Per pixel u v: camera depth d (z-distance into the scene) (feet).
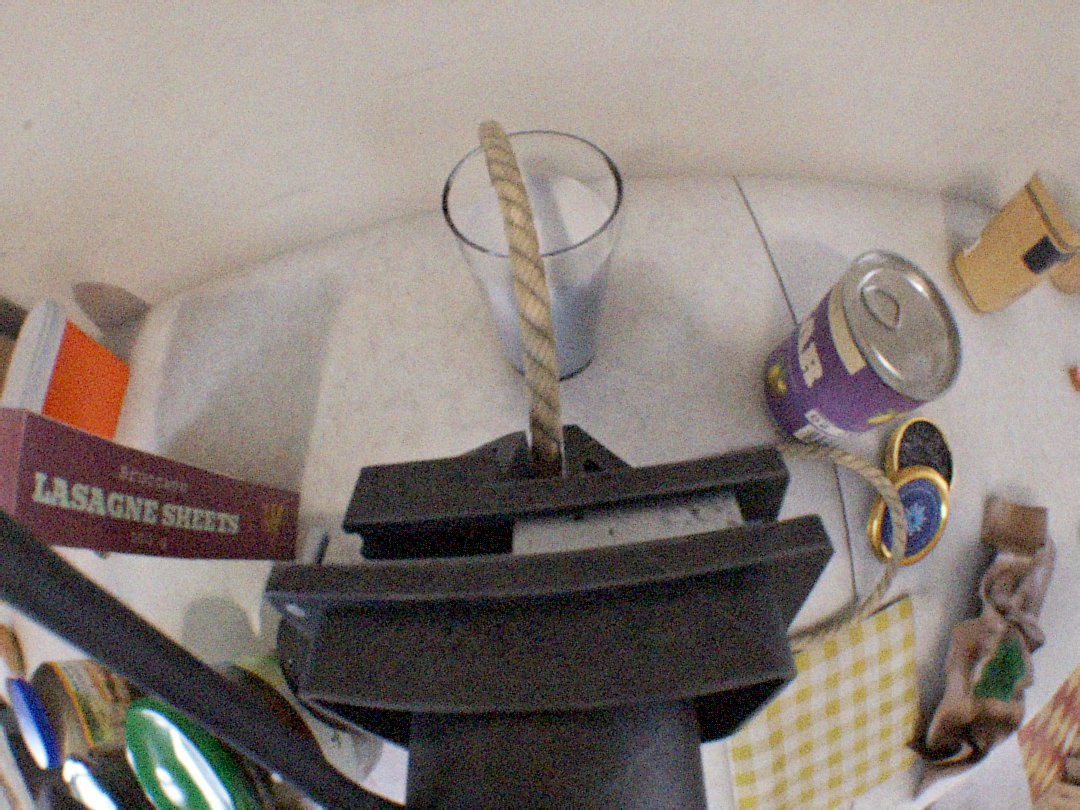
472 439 0.881
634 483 0.266
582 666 0.197
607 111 0.816
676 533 0.244
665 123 0.856
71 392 0.735
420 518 0.269
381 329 0.957
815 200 1.002
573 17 0.580
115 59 0.314
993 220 0.700
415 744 0.204
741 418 0.862
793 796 0.613
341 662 0.209
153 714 0.322
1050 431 0.782
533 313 0.382
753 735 0.658
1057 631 0.602
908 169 0.934
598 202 0.582
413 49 0.597
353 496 0.292
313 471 0.880
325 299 0.989
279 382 0.940
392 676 0.202
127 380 0.982
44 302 0.617
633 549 0.232
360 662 0.209
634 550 0.231
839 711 0.667
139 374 0.987
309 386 0.932
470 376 0.915
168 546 0.475
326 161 0.806
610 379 0.897
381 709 0.279
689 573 0.214
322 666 0.207
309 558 0.273
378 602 0.231
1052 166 0.672
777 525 0.225
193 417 0.933
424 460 0.310
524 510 0.264
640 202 1.011
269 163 0.753
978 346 0.871
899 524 0.694
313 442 0.897
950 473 0.740
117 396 0.940
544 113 0.807
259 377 0.948
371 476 0.305
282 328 0.977
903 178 0.979
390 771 0.699
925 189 1.011
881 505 0.734
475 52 0.633
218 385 0.951
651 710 0.199
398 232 1.027
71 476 0.306
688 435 0.859
